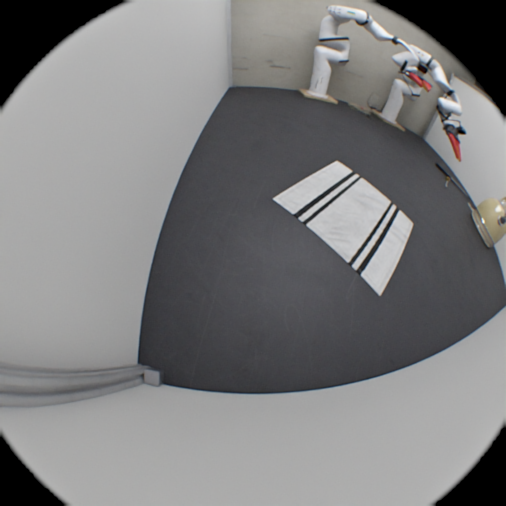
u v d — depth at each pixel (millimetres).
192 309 205
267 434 79
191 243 240
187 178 295
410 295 213
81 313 101
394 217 272
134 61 71
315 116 457
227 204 268
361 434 59
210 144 346
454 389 51
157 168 211
